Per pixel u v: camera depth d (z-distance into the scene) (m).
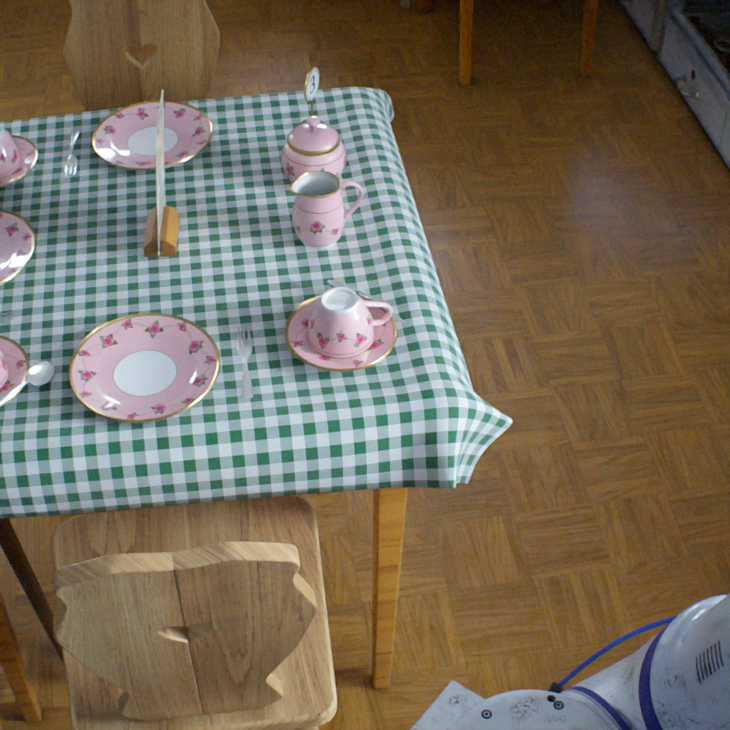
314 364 1.591
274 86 3.494
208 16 2.222
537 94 3.493
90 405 1.533
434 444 1.555
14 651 1.889
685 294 2.885
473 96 3.474
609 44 3.722
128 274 1.743
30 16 3.819
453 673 2.151
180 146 1.955
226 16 3.796
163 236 1.756
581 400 2.633
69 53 2.219
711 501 2.436
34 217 1.835
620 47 3.712
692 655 0.934
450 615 2.241
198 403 1.561
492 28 3.765
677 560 2.331
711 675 0.897
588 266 2.949
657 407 2.621
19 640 2.172
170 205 1.857
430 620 2.232
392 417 1.554
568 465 2.503
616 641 1.107
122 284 1.727
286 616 1.370
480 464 2.502
